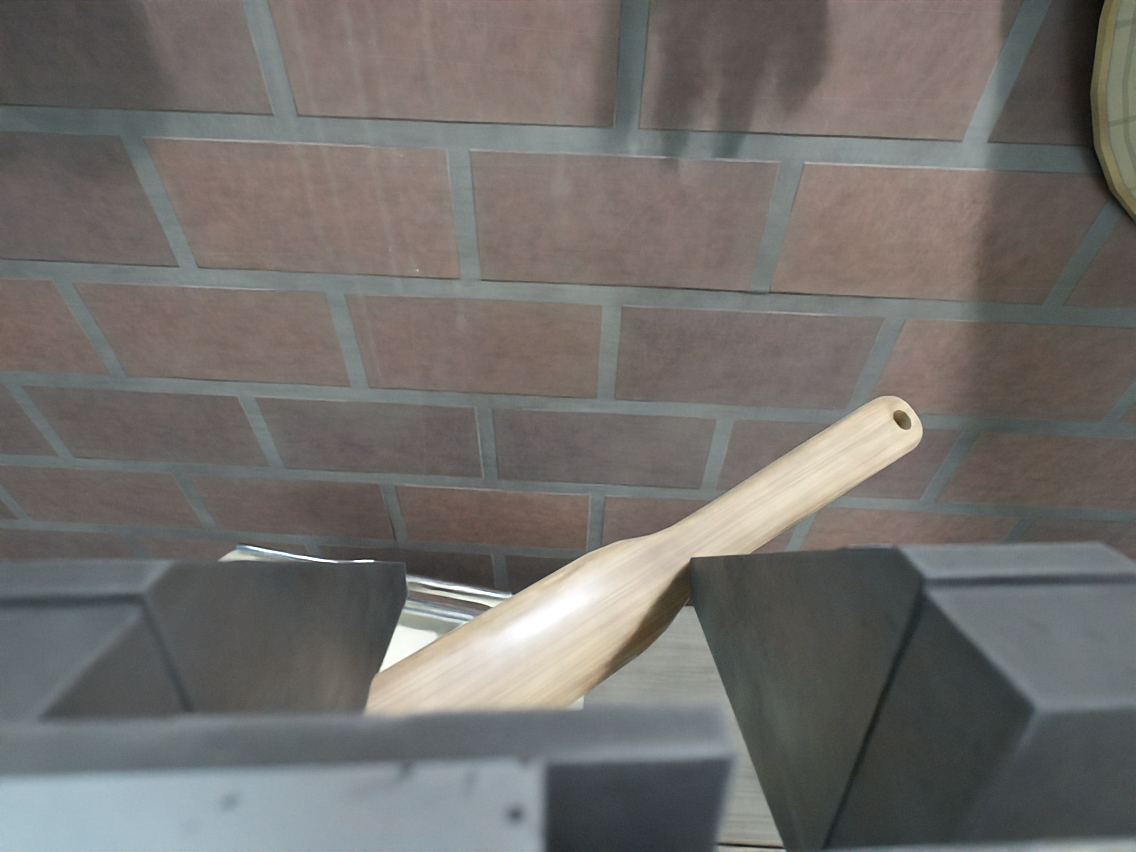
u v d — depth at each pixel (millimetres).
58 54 271
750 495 163
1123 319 333
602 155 288
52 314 366
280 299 351
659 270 327
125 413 419
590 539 489
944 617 52
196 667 58
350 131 287
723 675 117
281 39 262
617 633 134
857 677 66
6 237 333
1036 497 431
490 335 361
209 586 60
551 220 311
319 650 88
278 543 514
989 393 372
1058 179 286
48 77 277
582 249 321
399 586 136
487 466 437
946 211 298
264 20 258
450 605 275
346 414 410
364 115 282
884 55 256
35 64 274
